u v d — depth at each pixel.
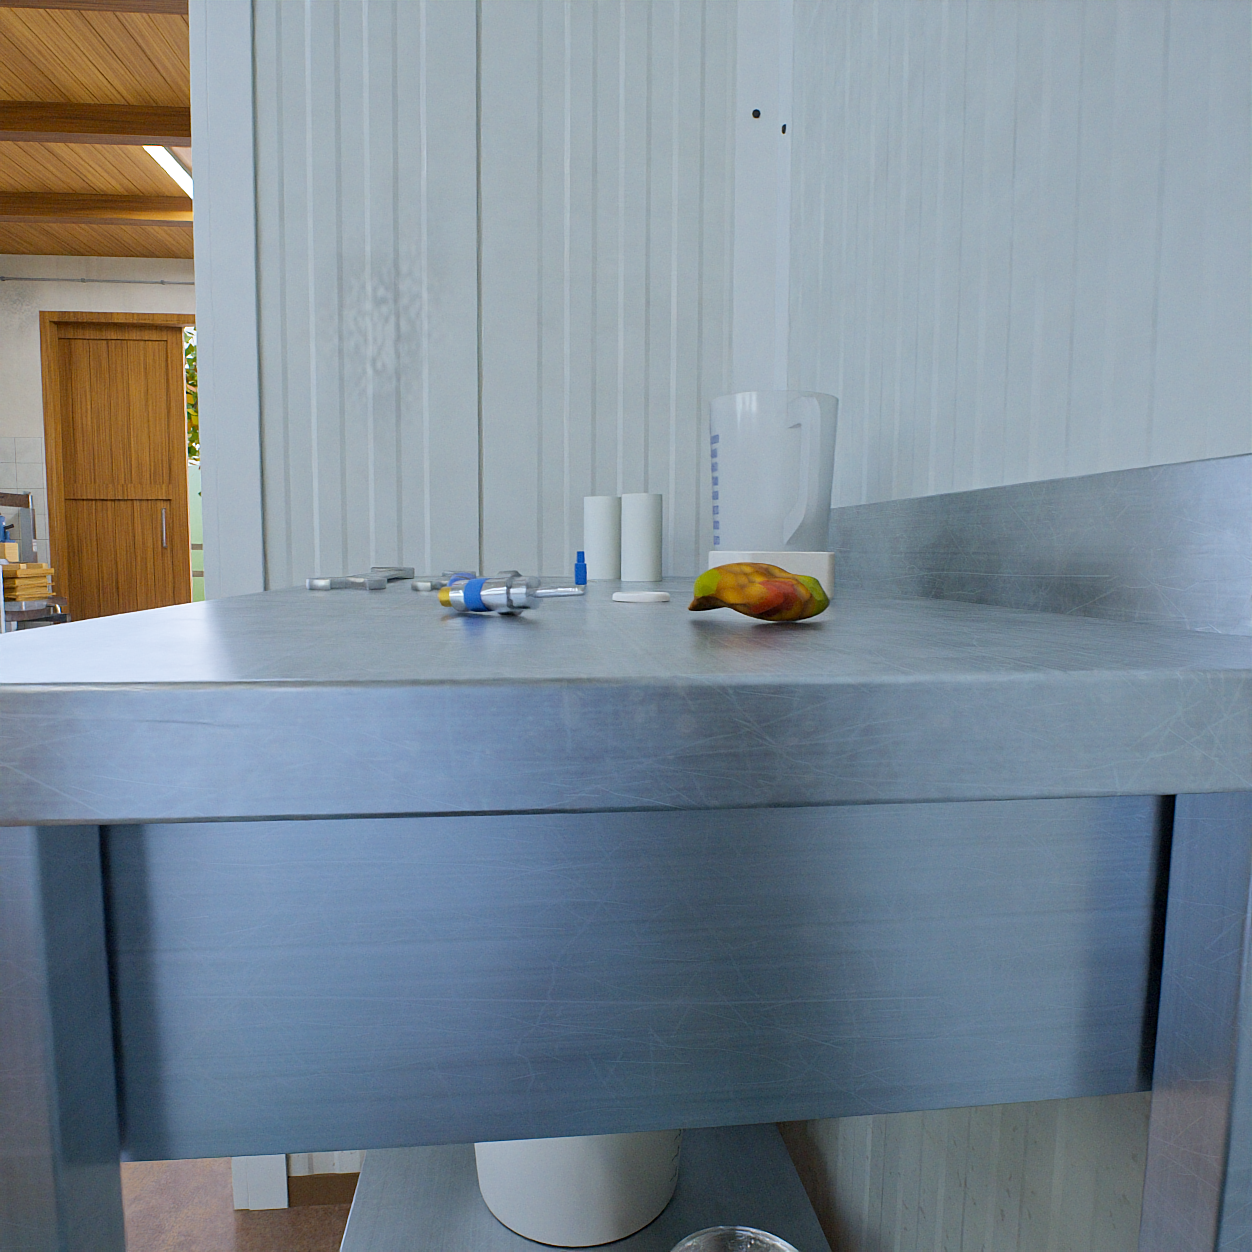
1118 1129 0.477
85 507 6.713
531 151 1.085
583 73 1.083
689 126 1.103
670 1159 0.869
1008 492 0.542
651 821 0.317
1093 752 0.253
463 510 1.117
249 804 0.227
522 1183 0.825
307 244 1.067
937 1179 0.691
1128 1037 0.348
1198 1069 0.321
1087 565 0.465
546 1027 0.320
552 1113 0.323
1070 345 0.522
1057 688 0.250
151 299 6.485
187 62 3.831
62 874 0.266
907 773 0.247
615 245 1.109
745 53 1.100
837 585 0.844
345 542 1.105
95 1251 0.281
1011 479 0.587
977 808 0.331
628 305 1.116
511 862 0.312
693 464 1.144
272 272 1.064
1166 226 0.439
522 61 1.073
